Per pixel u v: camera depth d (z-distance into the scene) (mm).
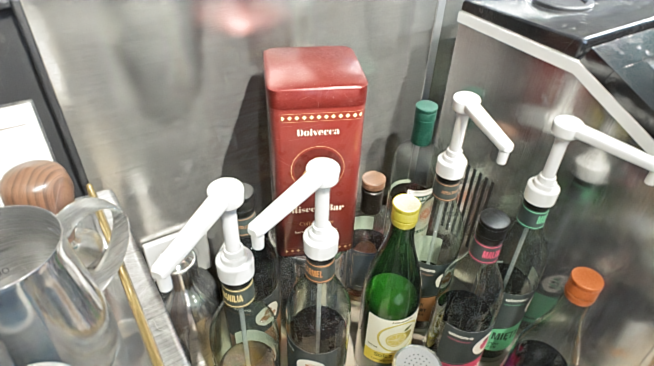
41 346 248
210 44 528
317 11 578
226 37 534
